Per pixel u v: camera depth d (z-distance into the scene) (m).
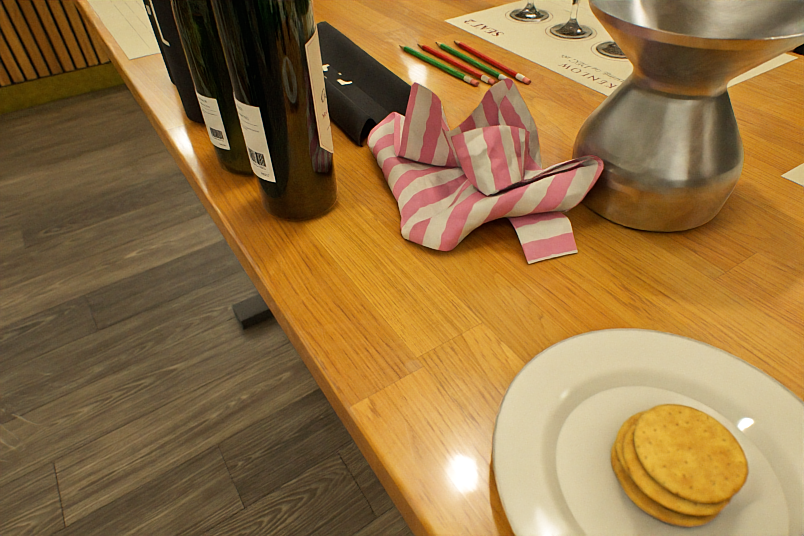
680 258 0.459
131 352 1.587
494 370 0.379
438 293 0.437
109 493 1.275
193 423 1.407
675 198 0.449
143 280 1.812
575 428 0.338
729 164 0.447
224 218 0.519
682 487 0.278
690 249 0.467
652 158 0.443
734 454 0.291
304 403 1.442
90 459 1.340
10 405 1.463
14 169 2.356
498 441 0.319
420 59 0.787
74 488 1.287
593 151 0.477
